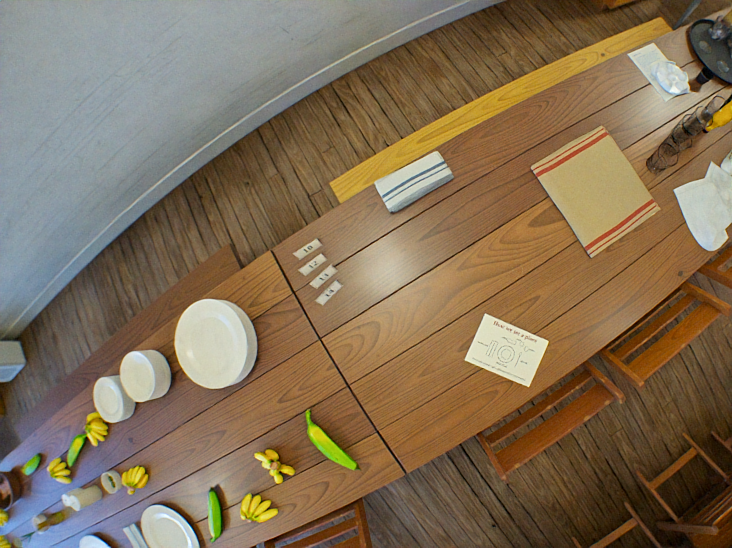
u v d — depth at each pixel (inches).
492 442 45.99
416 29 80.09
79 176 54.19
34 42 29.53
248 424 42.64
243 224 76.65
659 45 50.57
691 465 69.78
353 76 81.48
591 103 48.71
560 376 43.80
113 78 44.19
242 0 48.58
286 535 46.01
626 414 71.67
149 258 75.52
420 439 42.73
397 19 74.30
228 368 40.47
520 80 62.29
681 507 68.34
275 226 76.61
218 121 70.39
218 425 42.52
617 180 46.91
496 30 83.56
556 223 46.31
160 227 76.53
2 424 67.95
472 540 67.92
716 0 87.81
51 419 41.60
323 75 77.66
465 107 61.42
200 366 40.64
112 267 75.15
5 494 37.47
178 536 39.51
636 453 70.45
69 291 74.16
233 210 77.07
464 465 70.34
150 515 39.49
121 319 73.46
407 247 45.79
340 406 43.18
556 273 45.47
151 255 75.62
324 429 42.76
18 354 69.03
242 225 76.62
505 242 45.95
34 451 40.57
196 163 76.22
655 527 67.77
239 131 76.92
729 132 48.65
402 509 68.89
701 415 71.40
